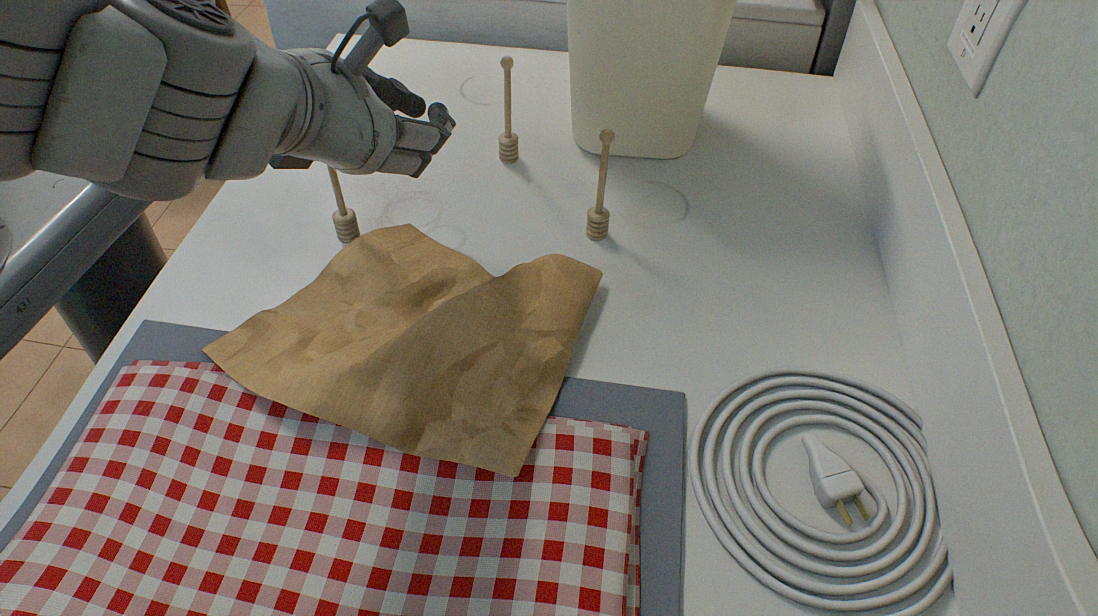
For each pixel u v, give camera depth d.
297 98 0.359
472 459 0.448
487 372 0.488
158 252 0.978
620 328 0.555
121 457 0.459
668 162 0.706
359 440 0.470
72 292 0.891
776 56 0.856
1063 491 0.350
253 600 0.398
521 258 0.609
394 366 0.471
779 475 0.468
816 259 0.611
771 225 0.641
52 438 0.481
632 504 0.440
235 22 0.332
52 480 0.453
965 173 0.509
